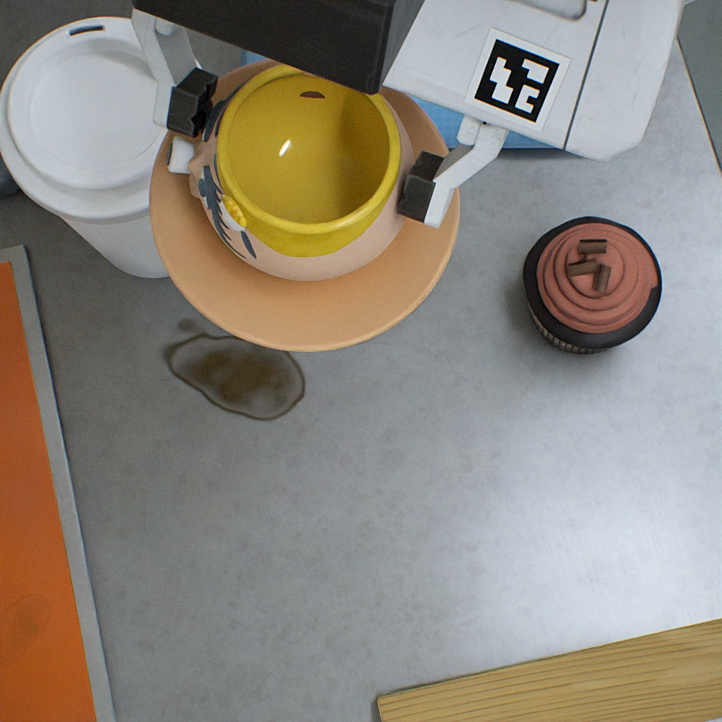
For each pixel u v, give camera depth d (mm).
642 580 660
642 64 392
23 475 678
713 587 658
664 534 665
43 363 693
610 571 662
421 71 412
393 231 465
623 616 656
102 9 748
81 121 590
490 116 415
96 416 691
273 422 687
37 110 592
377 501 675
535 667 639
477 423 683
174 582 669
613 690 635
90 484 683
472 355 691
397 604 662
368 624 660
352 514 674
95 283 709
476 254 705
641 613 657
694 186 709
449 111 701
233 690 655
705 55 1703
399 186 454
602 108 403
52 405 687
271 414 688
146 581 670
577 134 409
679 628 641
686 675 635
